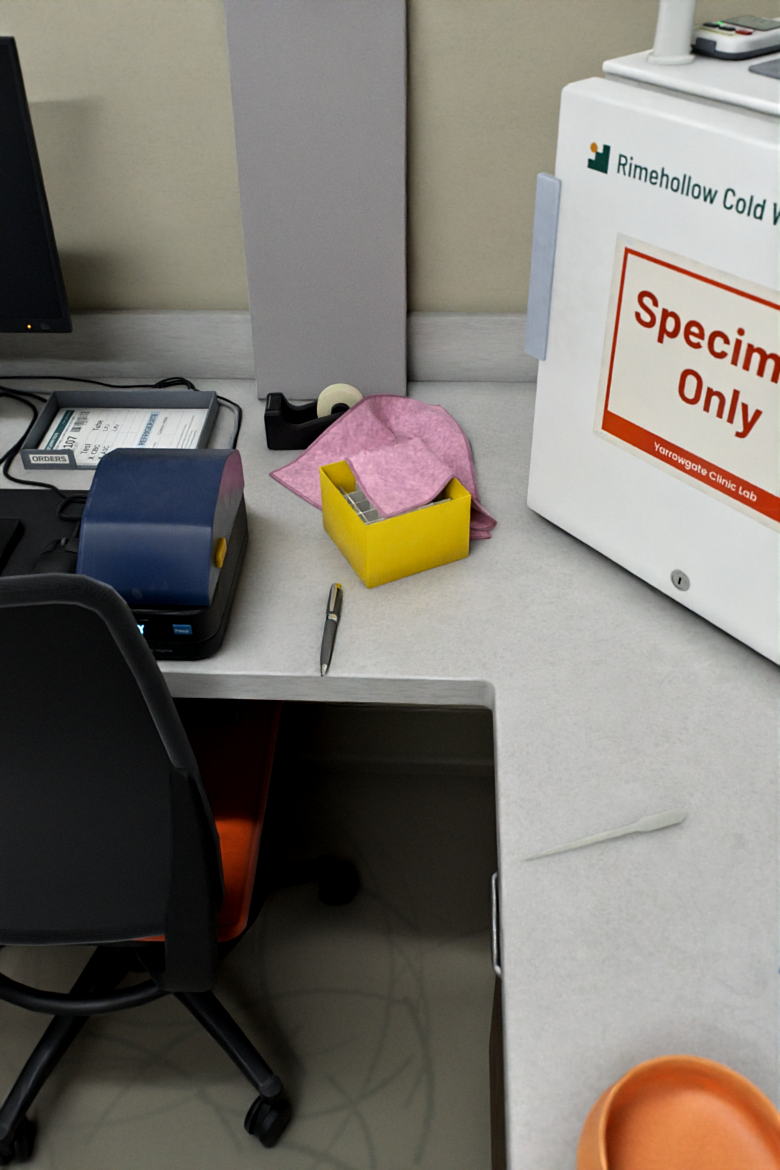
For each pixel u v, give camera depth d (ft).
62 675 2.955
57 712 3.078
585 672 3.416
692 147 2.800
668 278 3.042
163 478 3.462
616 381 3.379
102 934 3.810
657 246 3.024
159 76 4.177
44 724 3.110
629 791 3.037
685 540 3.442
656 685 3.365
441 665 3.453
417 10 3.974
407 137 4.279
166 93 4.217
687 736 3.196
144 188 4.473
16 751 3.195
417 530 3.695
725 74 2.980
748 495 3.147
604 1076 2.402
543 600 3.697
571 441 3.679
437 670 3.435
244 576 3.829
